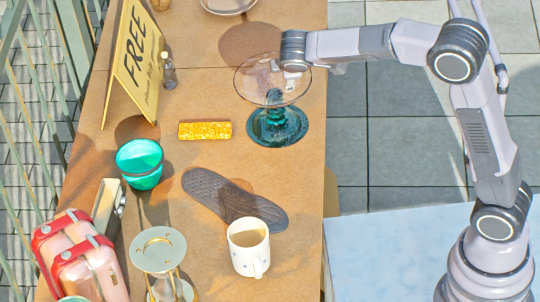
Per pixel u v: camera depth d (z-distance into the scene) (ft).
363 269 6.703
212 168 6.928
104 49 8.008
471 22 4.699
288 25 7.776
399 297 6.498
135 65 7.266
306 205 6.548
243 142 7.035
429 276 6.557
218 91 7.429
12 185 10.572
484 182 5.192
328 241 6.918
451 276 5.875
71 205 6.954
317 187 6.631
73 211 5.984
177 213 6.720
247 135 7.072
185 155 7.060
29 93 11.503
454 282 5.845
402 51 4.833
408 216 6.921
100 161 7.183
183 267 6.409
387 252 6.756
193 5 8.167
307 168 6.759
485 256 5.551
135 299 6.315
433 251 6.683
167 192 6.862
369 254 6.775
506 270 5.600
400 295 6.506
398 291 6.530
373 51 4.926
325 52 5.117
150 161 6.989
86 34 8.239
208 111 7.308
